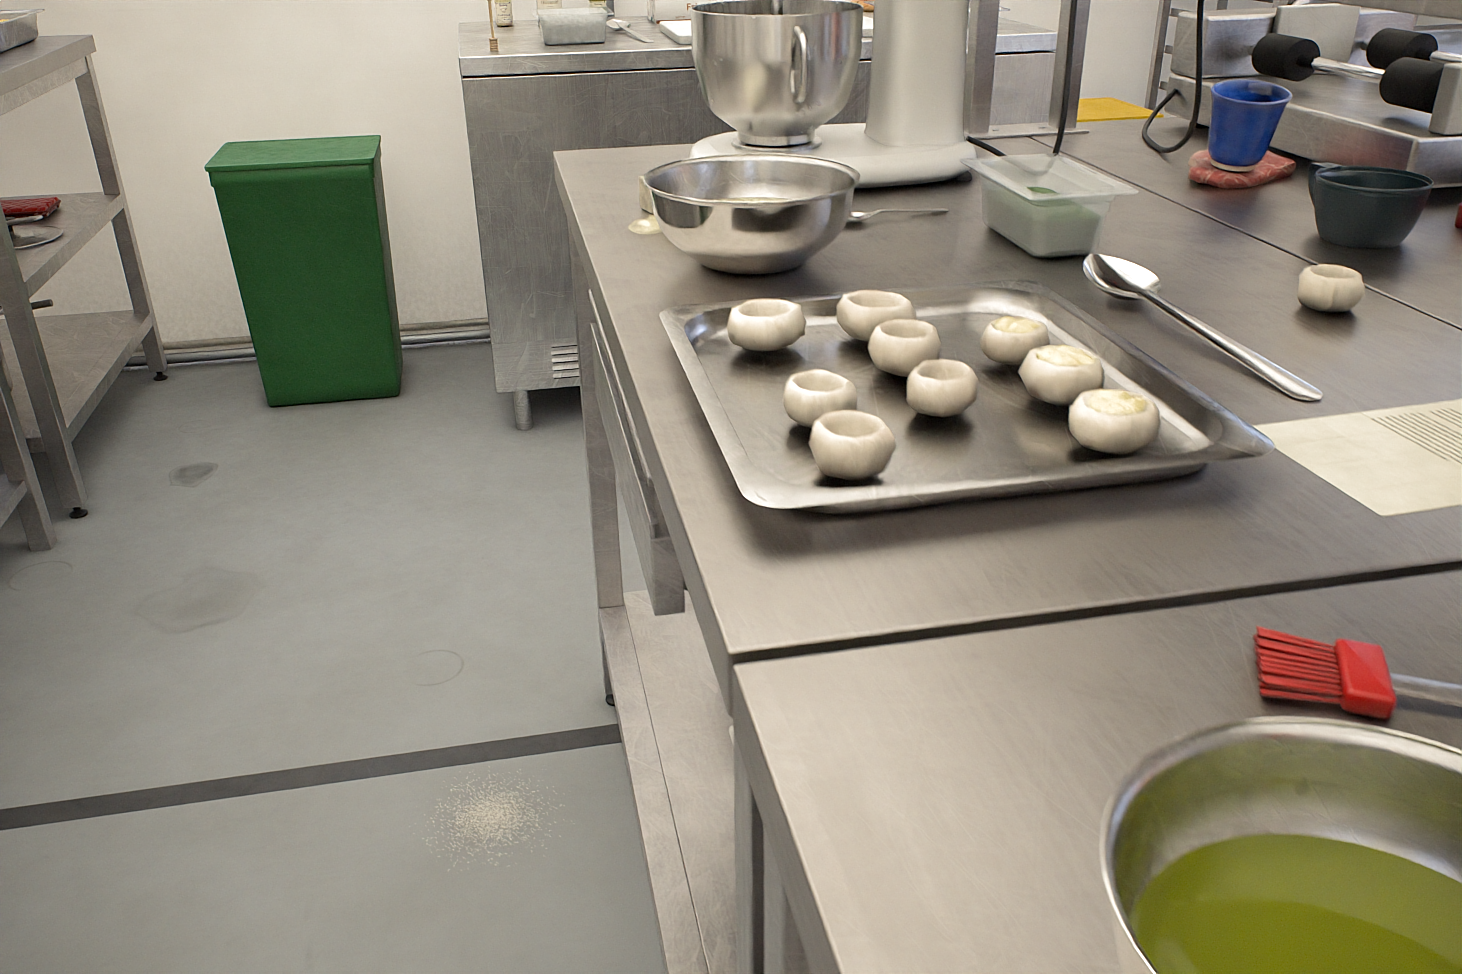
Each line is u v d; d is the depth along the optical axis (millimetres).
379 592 2303
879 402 821
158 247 3275
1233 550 637
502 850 1684
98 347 2980
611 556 1843
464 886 1625
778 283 1069
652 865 1388
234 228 2890
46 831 1734
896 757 492
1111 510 679
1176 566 624
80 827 1740
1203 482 709
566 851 1681
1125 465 685
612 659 1755
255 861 1673
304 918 1580
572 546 2451
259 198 2869
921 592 604
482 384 3249
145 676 2069
